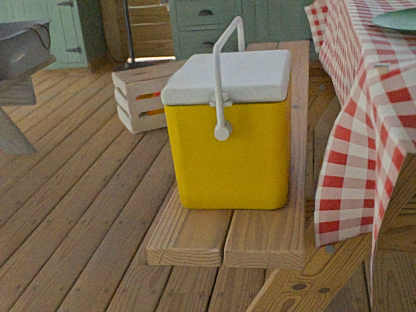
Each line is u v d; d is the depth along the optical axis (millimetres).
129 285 1669
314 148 2525
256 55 1231
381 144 796
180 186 1122
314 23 2607
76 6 4084
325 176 994
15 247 1944
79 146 2839
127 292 1637
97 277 1725
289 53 1232
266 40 3804
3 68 2392
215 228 1056
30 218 2141
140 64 4349
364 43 936
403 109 778
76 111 3428
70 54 4240
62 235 1993
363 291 1538
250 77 1060
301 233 1011
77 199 2260
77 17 4115
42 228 2057
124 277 1711
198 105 1036
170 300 1582
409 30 966
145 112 3112
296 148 1387
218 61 967
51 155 2757
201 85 1040
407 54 885
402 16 1129
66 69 4365
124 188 2314
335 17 2161
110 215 2101
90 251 1871
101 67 4532
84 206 2194
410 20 1119
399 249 1224
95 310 1572
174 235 1047
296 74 2047
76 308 1589
